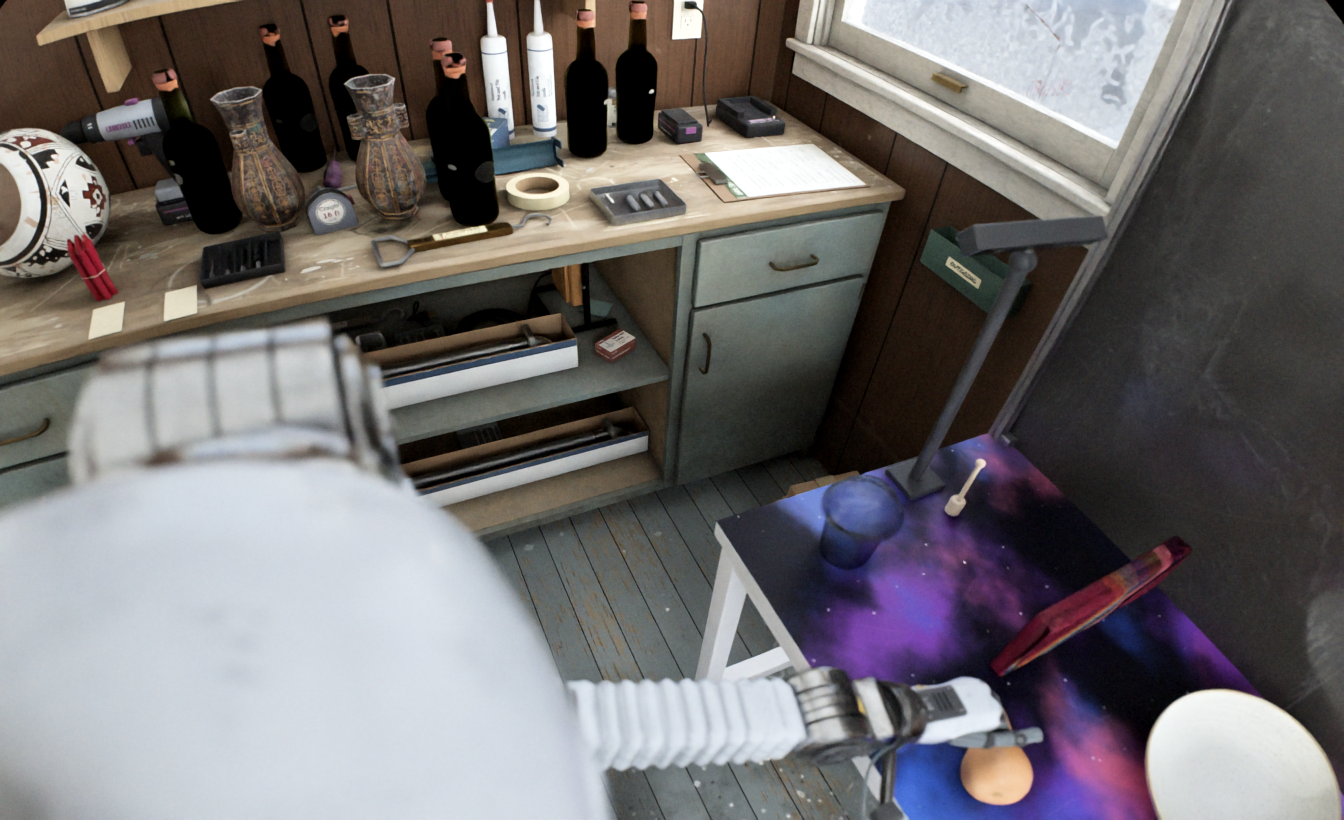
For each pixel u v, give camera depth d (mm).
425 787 105
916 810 661
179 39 1108
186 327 961
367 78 1034
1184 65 623
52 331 921
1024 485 982
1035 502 960
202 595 116
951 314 1369
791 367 1611
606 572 1716
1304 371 627
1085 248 1049
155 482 143
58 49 1017
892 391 1615
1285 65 544
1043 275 1140
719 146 1448
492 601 159
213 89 1196
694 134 1439
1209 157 651
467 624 141
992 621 820
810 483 1633
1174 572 834
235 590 119
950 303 1362
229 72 1187
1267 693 742
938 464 1004
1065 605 685
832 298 1492
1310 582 669
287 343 231
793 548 886
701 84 1601
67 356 907
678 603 1663
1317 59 510
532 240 1133
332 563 133
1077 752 705
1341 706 651
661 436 1726
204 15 1099
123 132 1005
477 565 171
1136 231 757
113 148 1186
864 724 539
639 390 1783
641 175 1327
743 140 1479
